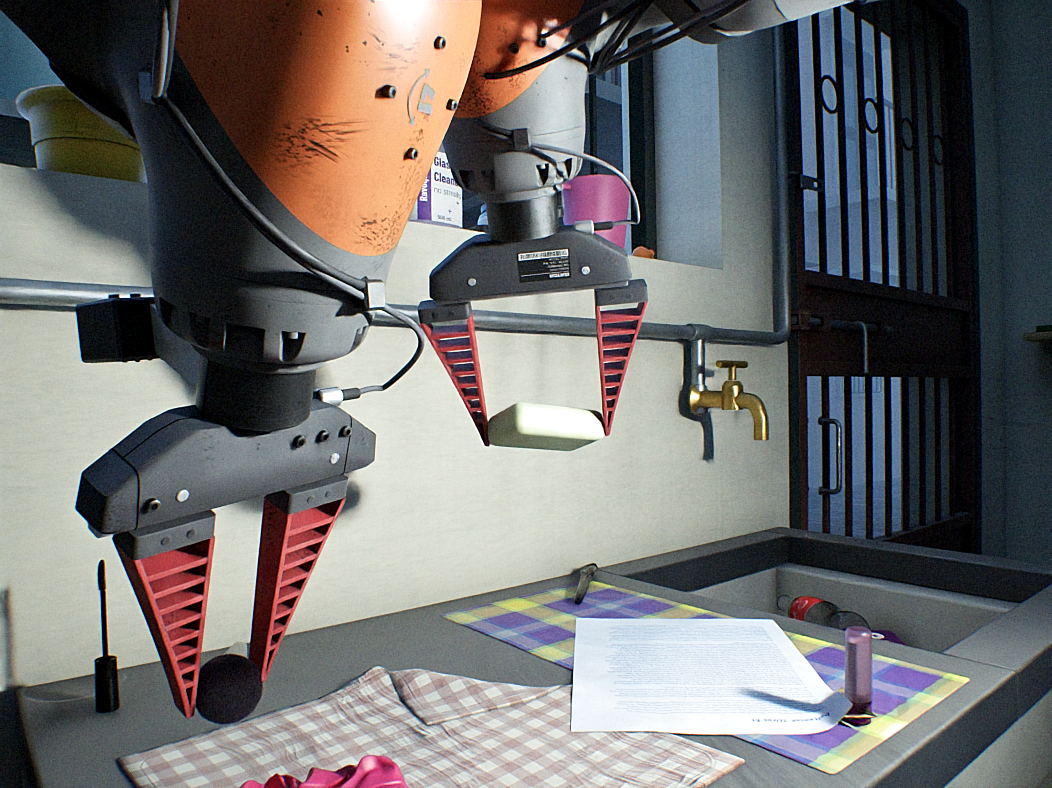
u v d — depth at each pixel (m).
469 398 0.610
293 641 0.752
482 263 0.554
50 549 0.642
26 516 0.631
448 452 0.910
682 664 0.672
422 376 0.887
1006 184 2.126
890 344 1.693
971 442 1.971
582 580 0.933
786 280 1.319
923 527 1.777
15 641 0.623
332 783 0.410
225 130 0.259
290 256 0.273
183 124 0.251
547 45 0.455
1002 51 2.121
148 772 0.478
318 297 0.298
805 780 0.465
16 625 0.624
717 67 1.262
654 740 0.523
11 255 0.625
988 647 0.693
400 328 0.869
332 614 0.812
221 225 0.275
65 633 0.648
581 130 0.509
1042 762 0.811
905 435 1.739
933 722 0.540
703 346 1.162
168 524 0.332
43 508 0.639
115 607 0.675
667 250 1.356
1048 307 2.047
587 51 0.485
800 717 0.555
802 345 1.424
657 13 0.506
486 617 0.828
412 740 0.530
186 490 0.323
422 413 0.887
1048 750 0.824
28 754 0.521
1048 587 0.893
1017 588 0.995
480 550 0.939
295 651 0.722
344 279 0.293
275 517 0.393
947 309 1.907
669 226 1.352
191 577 0.354
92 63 0.292
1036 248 2.068
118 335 0.364
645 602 0.877
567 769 0.486
